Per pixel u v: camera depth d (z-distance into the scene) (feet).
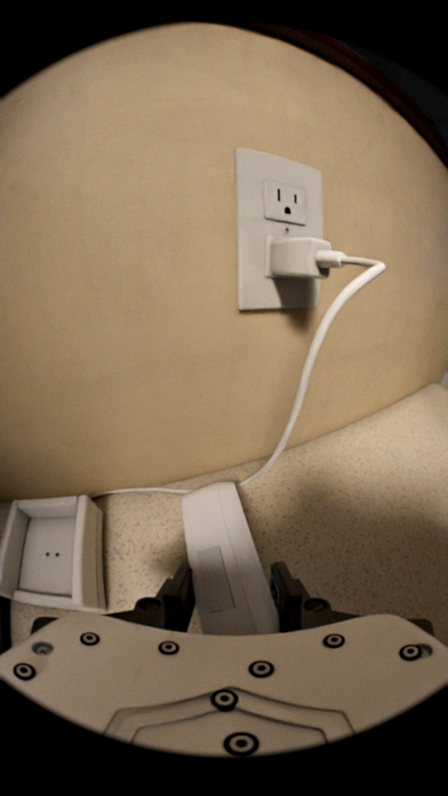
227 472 0.697
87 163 0.184
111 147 0.181
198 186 0.284
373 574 0.335
